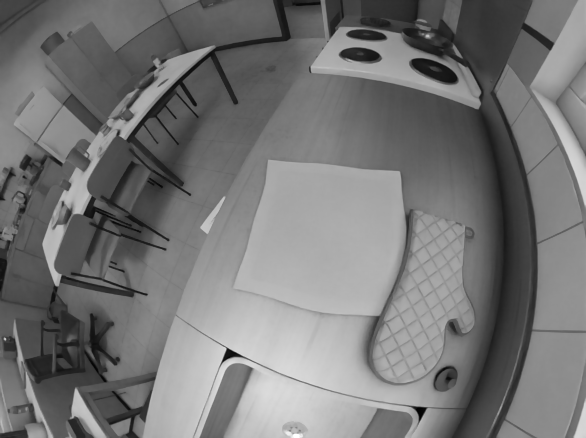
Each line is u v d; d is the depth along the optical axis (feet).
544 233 0.548
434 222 0.987
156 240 5.024
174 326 1.111
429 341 0.749
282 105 1.738
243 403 1.307
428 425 0.573
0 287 2.421
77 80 4.480
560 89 0.412
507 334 0.581
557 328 0.293
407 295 0.873
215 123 6.515
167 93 4.040
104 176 2.815
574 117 0.366
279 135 1.576
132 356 3.722
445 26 1.912
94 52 4.523
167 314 4.107
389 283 0.996
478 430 0.357
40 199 4.298
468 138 1.251
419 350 0.743
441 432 0.518
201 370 0.966
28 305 3.558
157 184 5.561
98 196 2.785
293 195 1.318
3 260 2.722
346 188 1.272
